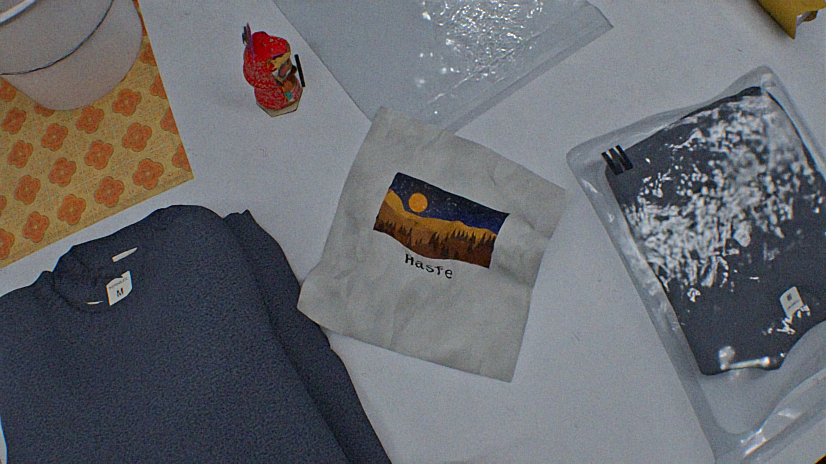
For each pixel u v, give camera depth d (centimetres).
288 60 73.8
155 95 82.7
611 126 83.9
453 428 71.9
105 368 60.3
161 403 57.9
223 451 57.3
